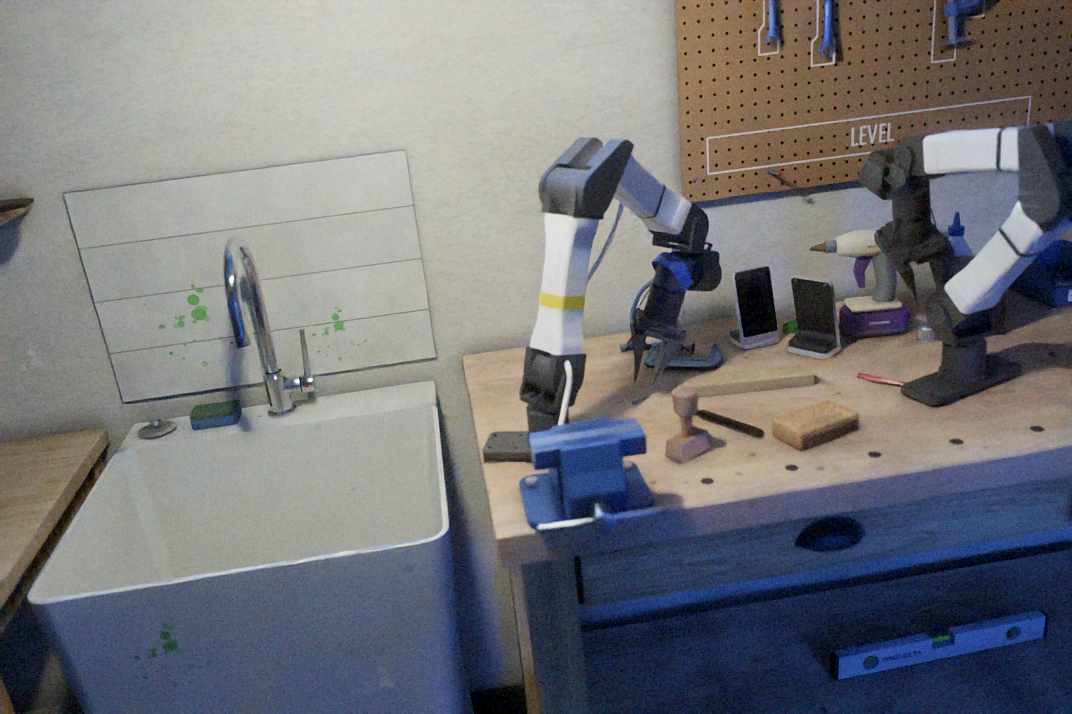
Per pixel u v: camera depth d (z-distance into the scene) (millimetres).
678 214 1437
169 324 1727
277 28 1577
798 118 1721
